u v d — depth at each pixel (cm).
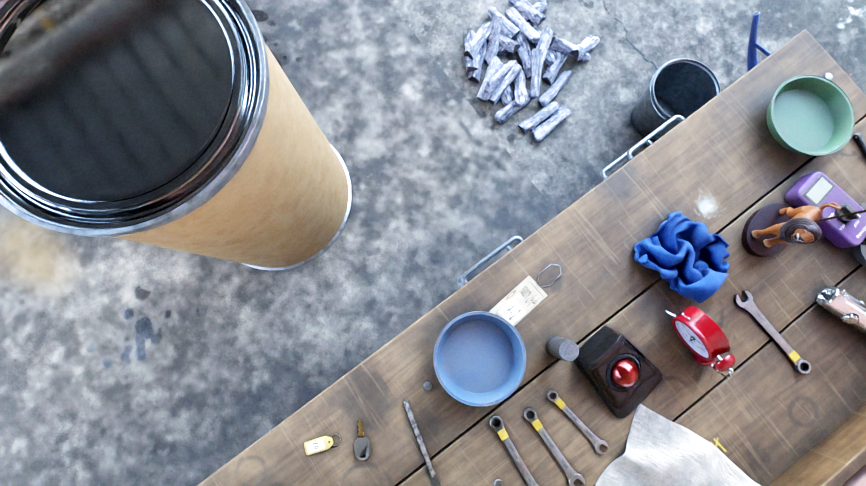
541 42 171.7
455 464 74.5
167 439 158.3
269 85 84.2
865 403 75.7
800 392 76.4
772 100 79.0
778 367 76.9
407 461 74.6
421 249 167.9
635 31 180.4
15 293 165.0
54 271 166.1
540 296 78.2
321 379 161.2
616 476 74.3
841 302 74.4
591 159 173.0
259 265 154.7
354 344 163.0
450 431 75.3
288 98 98.3
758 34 180.6
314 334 163.3
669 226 77.0
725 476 74.2
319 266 166.8
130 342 162.9
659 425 75.4
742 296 78.5
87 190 78.1
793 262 79.4
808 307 79.1
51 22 82.3
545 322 77.8
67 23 82.3
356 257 167.3
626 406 74.7
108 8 82.8
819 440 75.3
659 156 81.9
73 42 81.8
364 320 164.2
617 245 79.7
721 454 74.9
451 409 75.7
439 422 75.4
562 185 171.6
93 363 161.8
